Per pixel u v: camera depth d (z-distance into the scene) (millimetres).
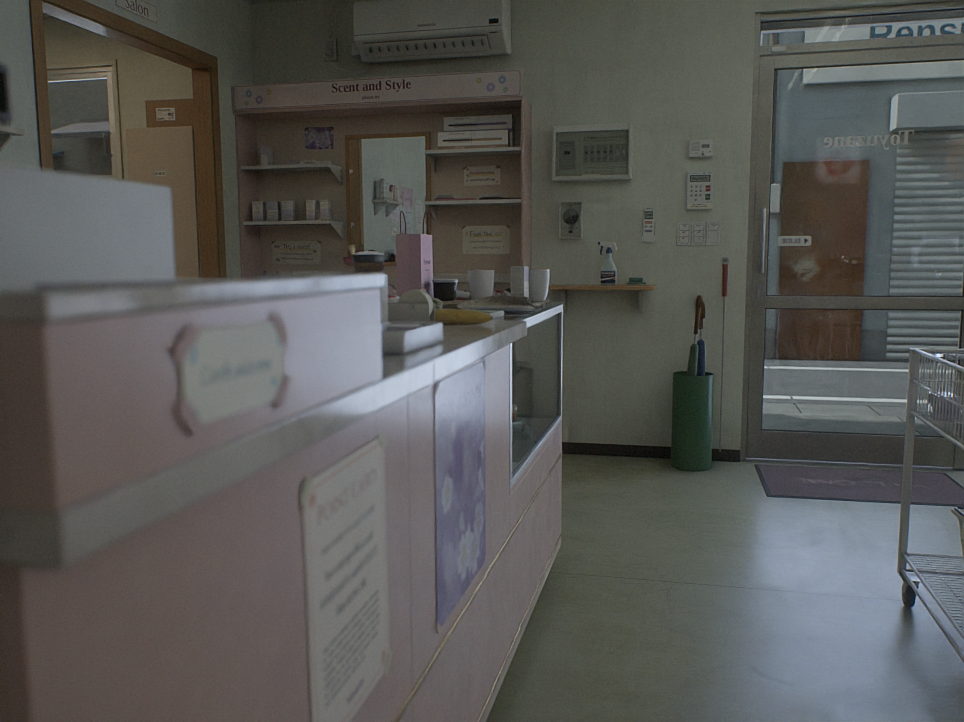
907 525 2566
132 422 556
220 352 657
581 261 4480
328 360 863
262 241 4873
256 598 806
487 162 4514
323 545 952
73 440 502
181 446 612
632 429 4527
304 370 809
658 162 4328
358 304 940
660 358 4446
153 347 576
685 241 4331
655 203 4356
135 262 906
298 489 889
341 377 897
